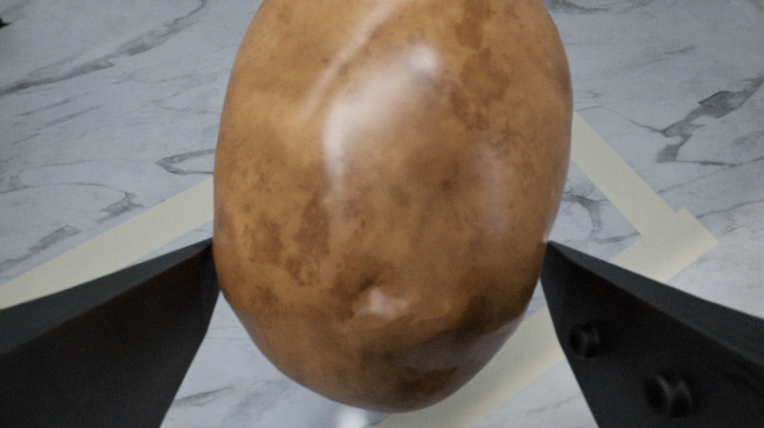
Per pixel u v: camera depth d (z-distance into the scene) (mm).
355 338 83
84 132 352
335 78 81
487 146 82
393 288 82
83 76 372
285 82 86
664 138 343
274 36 92
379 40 81
